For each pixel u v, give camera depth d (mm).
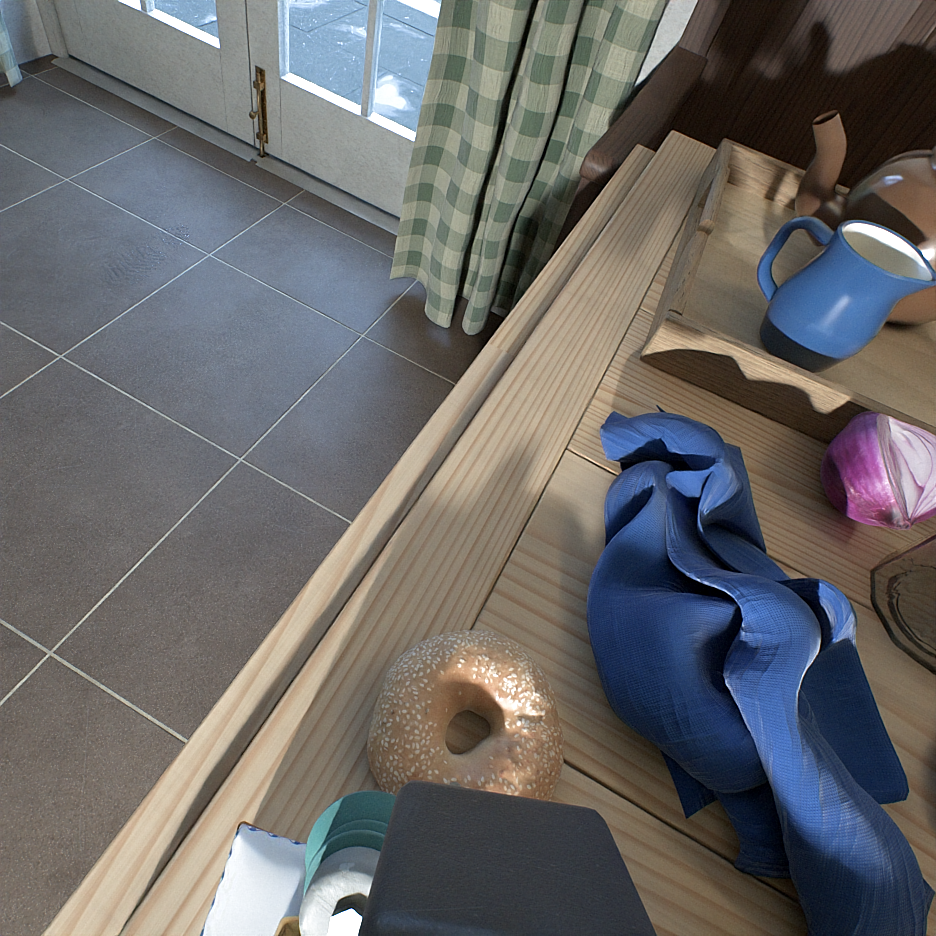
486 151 1129
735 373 416
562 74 1038
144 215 1539
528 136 1103
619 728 285
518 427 379
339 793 247
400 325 1497
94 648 944
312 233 1633
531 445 373
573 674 295
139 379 1250
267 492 1160
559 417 391
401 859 70
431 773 235
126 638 962
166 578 1028
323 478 1203
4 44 1623
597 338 445
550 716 259
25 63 1820
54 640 940
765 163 587
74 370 1230
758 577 272
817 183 487
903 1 846
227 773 268
